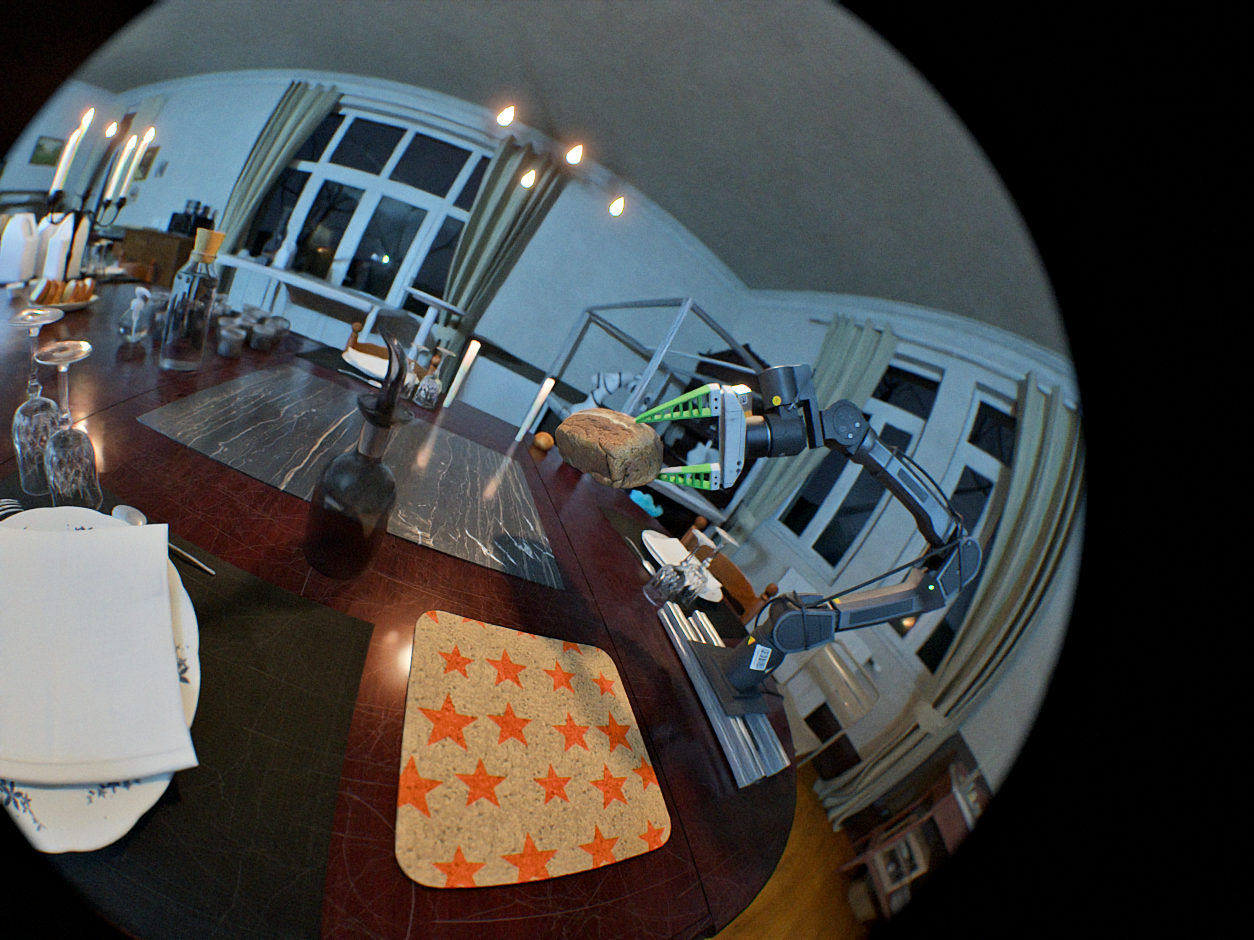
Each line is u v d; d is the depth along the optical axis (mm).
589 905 103
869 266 1209
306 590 263
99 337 339
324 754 154
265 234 7934
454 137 2400
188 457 299
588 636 393
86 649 87
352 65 1442
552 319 3352
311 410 561
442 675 255
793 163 992
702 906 91
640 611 504
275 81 1456
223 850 64
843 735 999
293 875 74
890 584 1208
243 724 139
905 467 210
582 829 163
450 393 1011
